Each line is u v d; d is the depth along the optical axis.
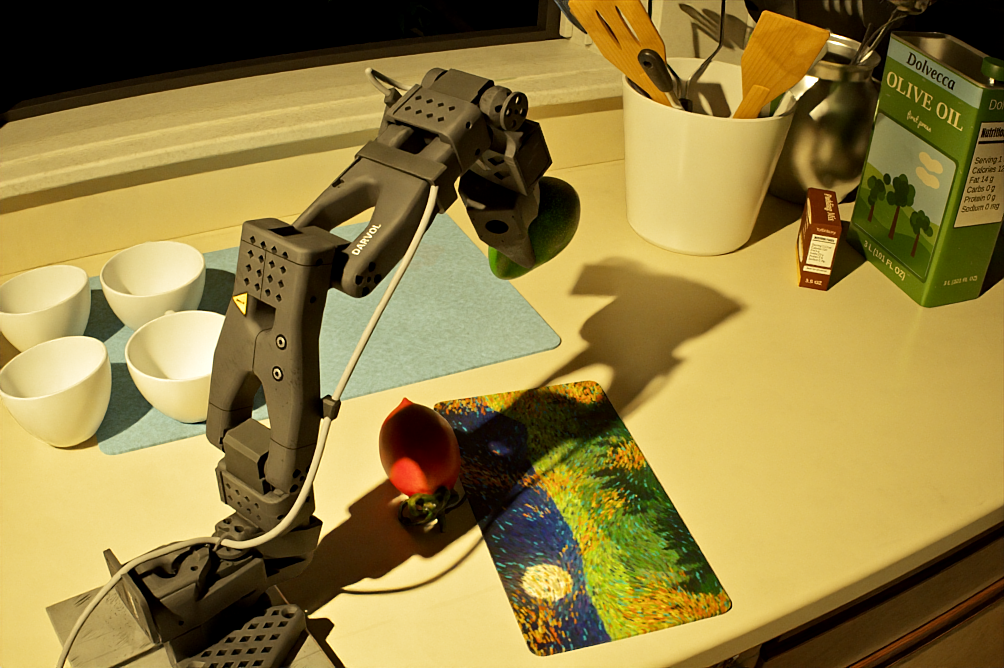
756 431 0.799
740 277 1.000
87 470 0.715
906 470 0.765
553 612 0.633
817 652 0.767
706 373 0.862
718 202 0.978
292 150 1.013
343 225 1.044
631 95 0.961
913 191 0.954
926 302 0.970
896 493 0.742
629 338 0.899
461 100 0.557
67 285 0.848
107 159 0.905
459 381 0.834
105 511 0.681
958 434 0.806
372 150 0.556
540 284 0.967
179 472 0.722
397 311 0.910
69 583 0.621
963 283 0.972
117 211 0.958
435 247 1.008
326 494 0.715
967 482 0.755
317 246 0.493
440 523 0.686
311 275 0.493
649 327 0.916
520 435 0.777
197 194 0.991
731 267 1.015
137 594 0.500
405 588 0.646
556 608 0.636
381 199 0.533
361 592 0.641
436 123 0.549
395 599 0.638
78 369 0.762
